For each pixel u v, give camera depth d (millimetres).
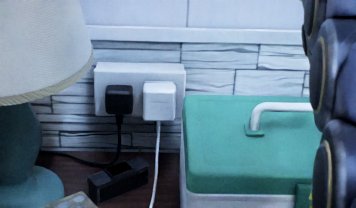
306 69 841
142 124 880
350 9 265
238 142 697
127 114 808
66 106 862
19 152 714
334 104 247
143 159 882
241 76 844
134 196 811
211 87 852
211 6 793
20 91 607
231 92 856
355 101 230
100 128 882
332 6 276
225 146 689
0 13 578
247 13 799
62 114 868
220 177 646
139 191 820
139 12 795
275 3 793
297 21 807
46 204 766
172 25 806
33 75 609
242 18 803
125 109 802
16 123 705
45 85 620
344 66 243
